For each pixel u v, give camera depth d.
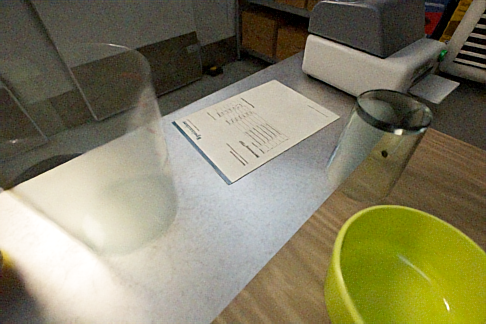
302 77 0.454
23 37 1.334
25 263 0.213
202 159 0.303
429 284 0.193
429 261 0.195
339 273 0.151
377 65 0.343
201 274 0.207
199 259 0.216
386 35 0.329
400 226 0.196
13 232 0.234
